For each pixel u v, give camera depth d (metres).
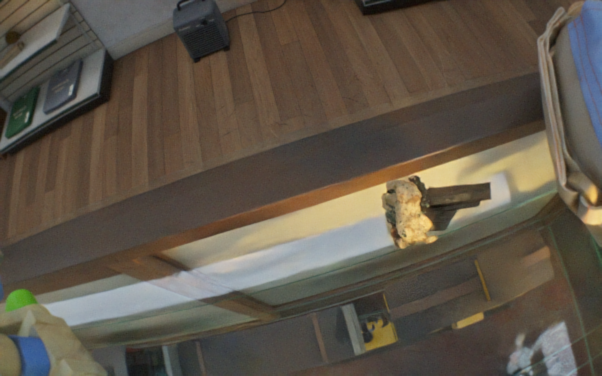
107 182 1.512
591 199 0.184
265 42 1.667
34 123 1.637
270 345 0.432
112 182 1.506
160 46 1.811
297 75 1.551
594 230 0.221
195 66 1.688
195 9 1.497
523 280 0.348
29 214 1.543
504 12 1.536
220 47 1.665
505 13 1.534
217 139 1.489
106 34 1.697
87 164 1.581
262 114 1.499
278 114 1.485
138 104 1.663
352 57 1.544
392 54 1.518
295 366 0.416
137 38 1.787
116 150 1.575
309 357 0.419
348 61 1.538
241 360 0.429
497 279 0.354
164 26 1.782
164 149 1.520
